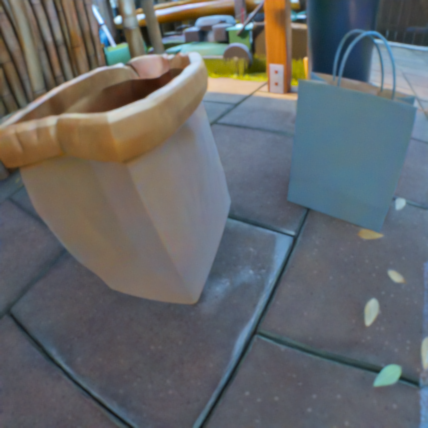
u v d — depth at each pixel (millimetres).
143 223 254
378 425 229
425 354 277
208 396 286
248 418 260
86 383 298
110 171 224
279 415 259
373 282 387
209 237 386
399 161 373
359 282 392
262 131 825
